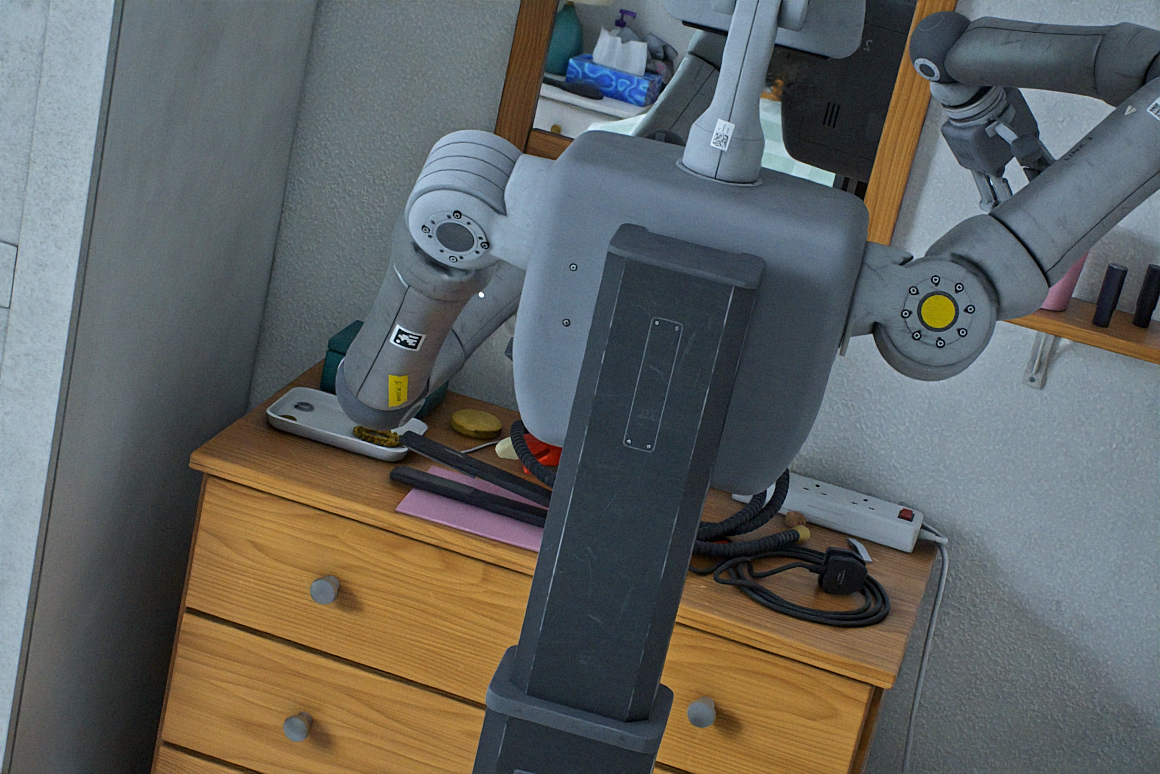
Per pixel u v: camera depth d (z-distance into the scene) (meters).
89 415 2.507
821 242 1.950
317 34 2.866
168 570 2.902
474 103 2.836
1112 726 2.843
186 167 2.571
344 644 2.580
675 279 1.871
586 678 1.996
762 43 1.972
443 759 2.588
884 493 2.836
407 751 2.597
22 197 2.368
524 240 2.062
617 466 1.930
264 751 2.647
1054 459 2.767
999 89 2.340
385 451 2.637
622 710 1.999
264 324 2.998
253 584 2.590
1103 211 2.046
